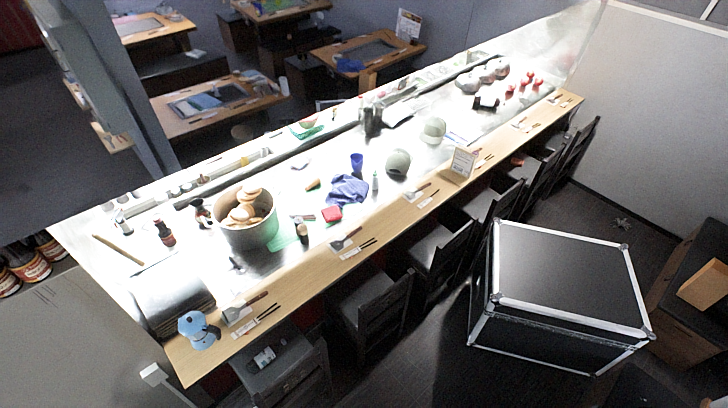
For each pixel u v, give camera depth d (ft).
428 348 8.003
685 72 8.548
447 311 8.645
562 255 6.941
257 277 5.880
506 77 11.211
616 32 9.183
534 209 11.170
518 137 8.957
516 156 10.076
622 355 6.443
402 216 6.940
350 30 3.989
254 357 5.786
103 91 2.715
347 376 7.517
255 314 5.422
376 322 6.604
